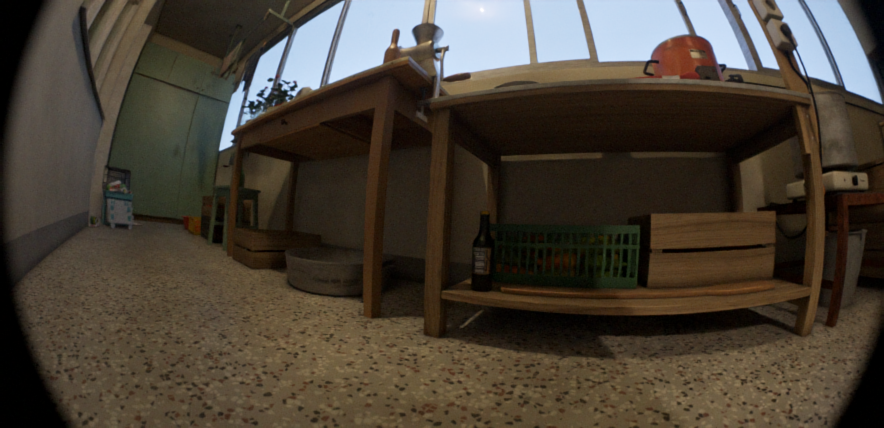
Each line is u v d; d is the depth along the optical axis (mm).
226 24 2232
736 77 358
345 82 836
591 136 795
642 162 899
